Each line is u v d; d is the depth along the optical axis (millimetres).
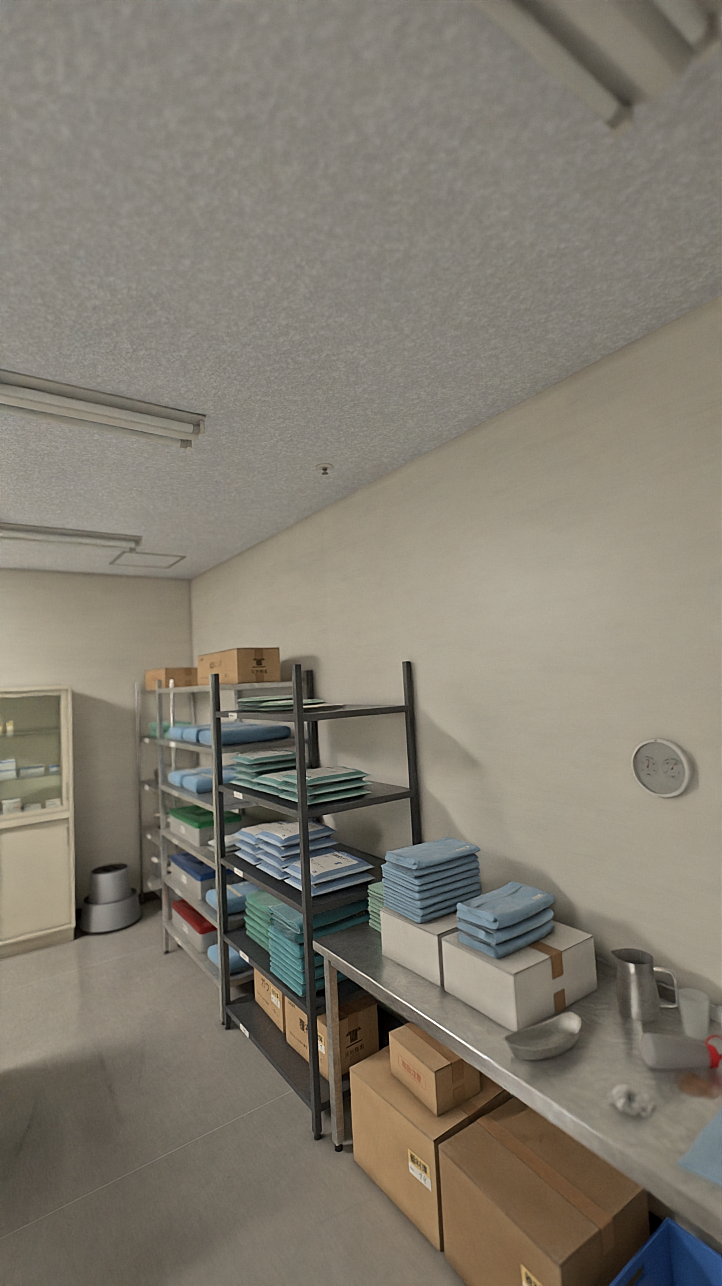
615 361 1811
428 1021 1633
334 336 1660
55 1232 1843
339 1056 2132
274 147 1067
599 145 1098
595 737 1872
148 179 1120
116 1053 2745
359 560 2976
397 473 2715
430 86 972
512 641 2152
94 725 4609
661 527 1693
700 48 873
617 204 1240
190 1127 2256
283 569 3677
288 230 1264
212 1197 1941
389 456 2573
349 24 874
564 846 1969
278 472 2696
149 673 4642
